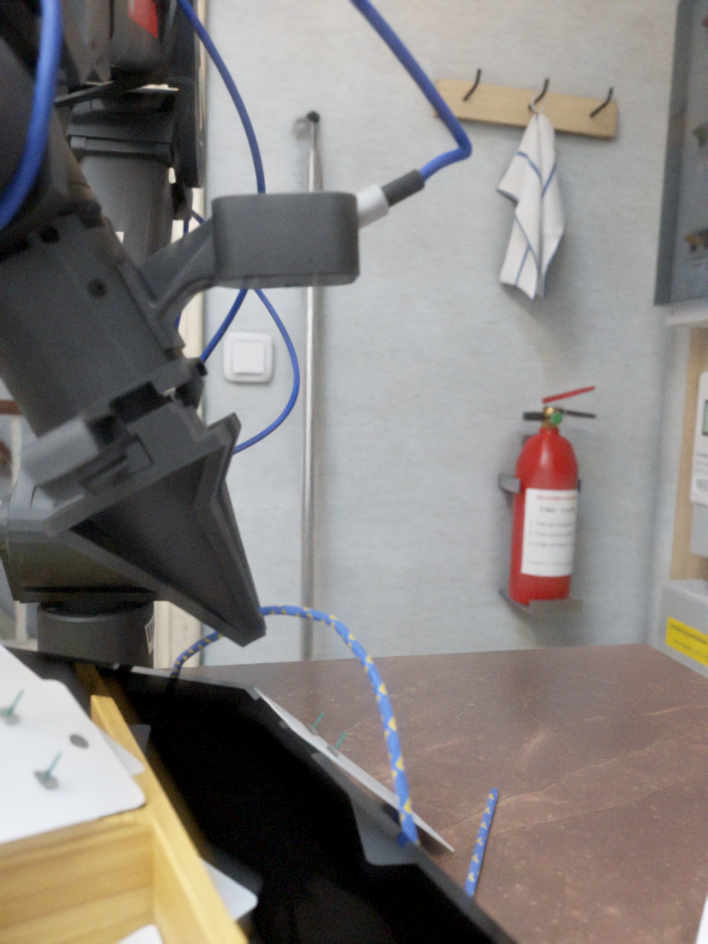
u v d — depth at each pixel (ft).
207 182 3.890
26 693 0.691
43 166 0.678
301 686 1.447
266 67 3.886
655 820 1.027
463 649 4.566
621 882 0.894
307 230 0.740
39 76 0.606
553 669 1.580
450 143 4.157
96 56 0.763
